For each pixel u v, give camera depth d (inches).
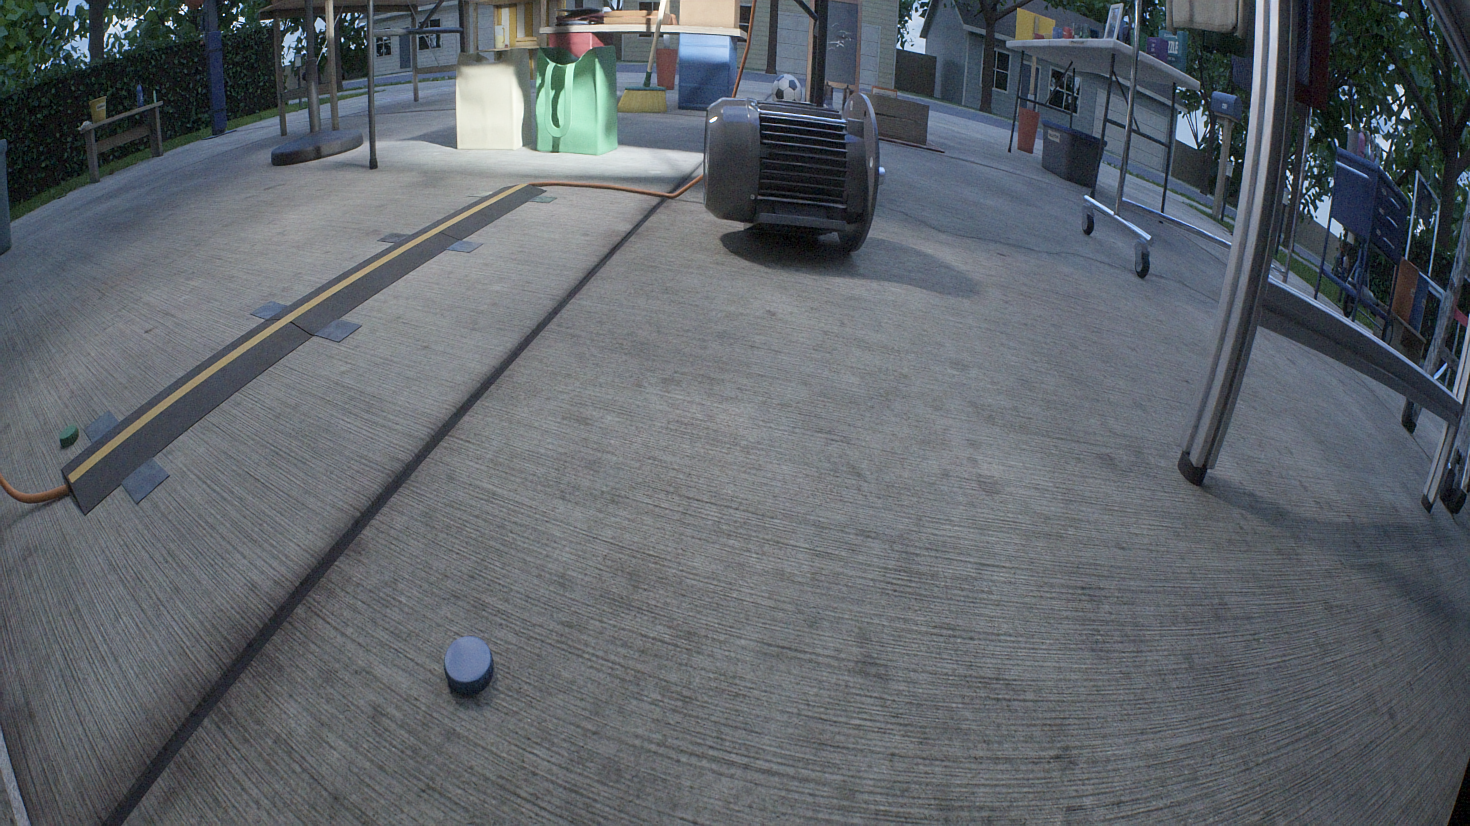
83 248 45.69
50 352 22.73
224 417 19.28
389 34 64.40
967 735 9.55
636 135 85.77
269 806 7.82
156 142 140.83
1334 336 8.70
